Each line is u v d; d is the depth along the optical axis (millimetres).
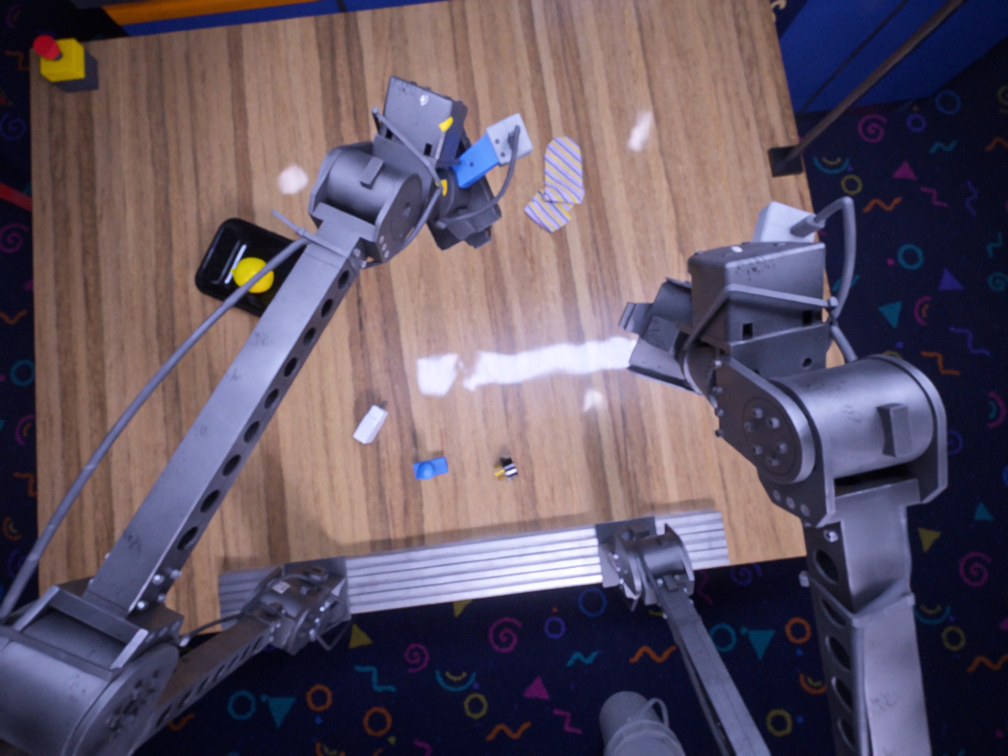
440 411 851
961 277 1794
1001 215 1820
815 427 208
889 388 213
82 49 891
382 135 393
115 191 897
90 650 262
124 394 855
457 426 848
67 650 259
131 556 280
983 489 1708
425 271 879
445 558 794
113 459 843
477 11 937
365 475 839
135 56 928
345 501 834
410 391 855
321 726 1625
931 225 1816
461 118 401
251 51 928
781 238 309
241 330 868
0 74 1891
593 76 921
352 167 346
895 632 232
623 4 938
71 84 899
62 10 1921
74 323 870
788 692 1635
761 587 1673
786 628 1658
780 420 222
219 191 897
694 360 330
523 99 916
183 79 922
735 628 1658
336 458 842
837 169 1842
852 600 230
